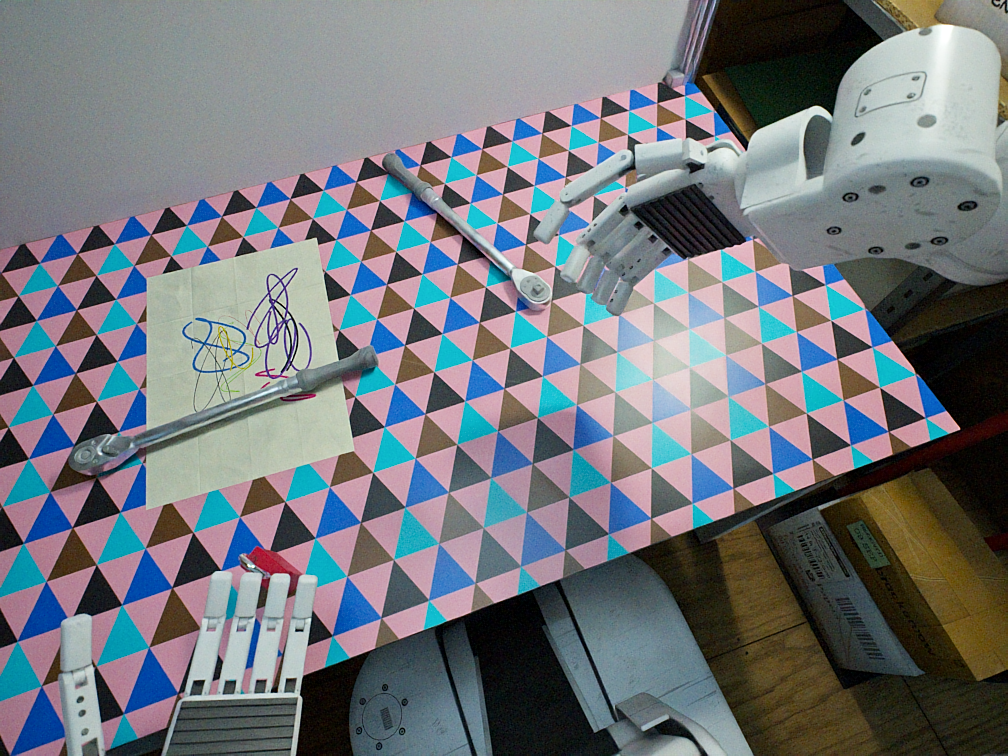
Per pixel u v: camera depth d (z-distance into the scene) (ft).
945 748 3.401
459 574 1.654
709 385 1.920
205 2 1.758
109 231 2.294
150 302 2.126
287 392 1.872
